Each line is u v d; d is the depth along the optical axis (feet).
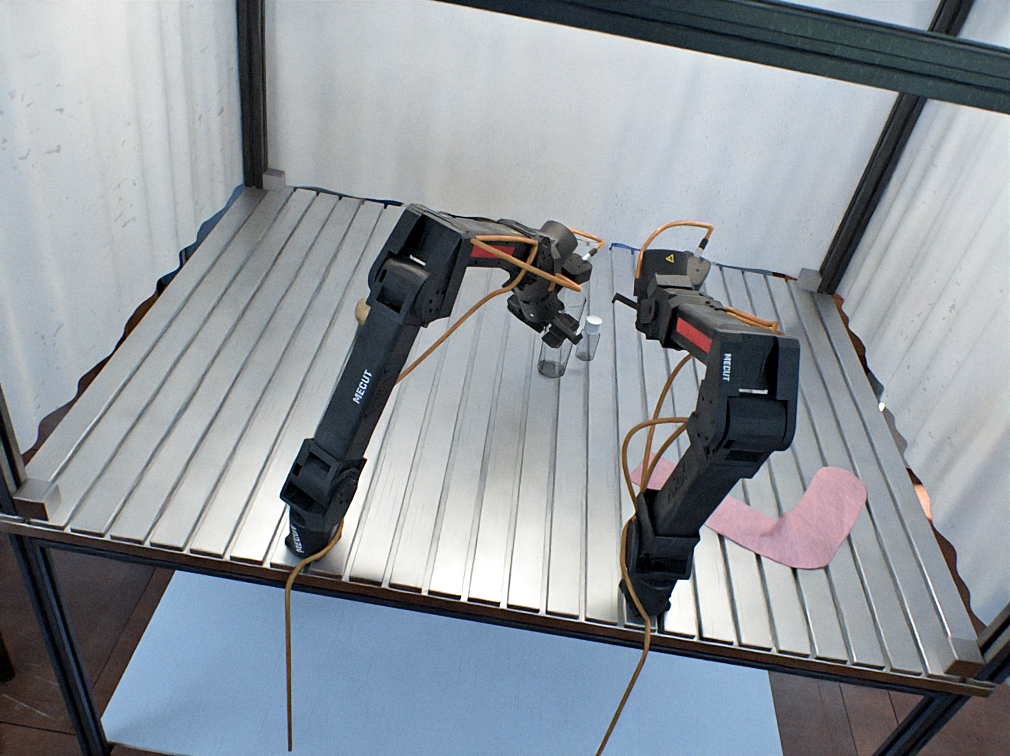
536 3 1.992
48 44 3.265
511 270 3.741
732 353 2.636
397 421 4.204
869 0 4.967
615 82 5.369
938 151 4.890
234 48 5.315
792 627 3.573
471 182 5.897
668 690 5.657
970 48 1.987
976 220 4.450
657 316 3.392
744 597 3.663
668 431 4.492
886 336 5.165
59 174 3.536
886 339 5.165
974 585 3.882
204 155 5.188
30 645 5.936
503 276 5.488
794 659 3.510
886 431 4.817
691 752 5.323
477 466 4.042
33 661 5.846
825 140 5.525
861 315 5.574
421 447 4.140
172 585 5.673
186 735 4.885
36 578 3.673
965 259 4.415
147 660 5.215
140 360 4.265
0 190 3.174
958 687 3.540
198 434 3.906
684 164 5.712
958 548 4.097
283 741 4.954
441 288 3.132
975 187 4.458
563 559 3.669
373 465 3.933
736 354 2.638
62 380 3.845
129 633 6.142
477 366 4.672
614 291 5.569
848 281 5.955
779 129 5.473
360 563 3.473
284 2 5.229
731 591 3.699
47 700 5.645
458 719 5.247
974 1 4.786
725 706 5.629
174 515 3.510
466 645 5.682
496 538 3.702
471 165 5.811
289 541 3.460
